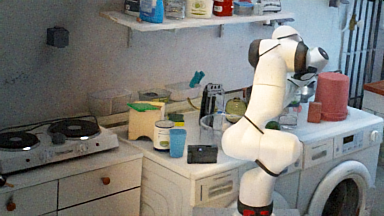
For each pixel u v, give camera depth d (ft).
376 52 14.963
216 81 11.474
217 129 9.123
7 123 8.809
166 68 10.594
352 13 13.739
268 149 7.453
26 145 8.040
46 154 8.052
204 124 9.955
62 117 9.276
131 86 10.166
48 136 8.507
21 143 8.062
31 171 7.979
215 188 8.843
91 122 8.984
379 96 13.500
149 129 9.280
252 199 7.586
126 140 9.236
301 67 7.917
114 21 9.202
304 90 11.990
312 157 10.300
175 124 9.977
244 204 7.625
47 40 8.939
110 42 9.711
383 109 13.476
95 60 9.592
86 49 9.442
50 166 8.169
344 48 14.026
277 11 10.901
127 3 9.425
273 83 7.577
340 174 10.639
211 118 9.975
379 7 14.387
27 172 7.942
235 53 11.664
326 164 10.537
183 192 8.601
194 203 8.497
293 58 7.886
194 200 8.490
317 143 10.226
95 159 8.515
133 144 9.134
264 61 7.656
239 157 7.531
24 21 8.667
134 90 10.225
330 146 10.484
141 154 8.878
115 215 8.801
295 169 9.915
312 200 10.399
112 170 8.599
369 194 11.726
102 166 8.452
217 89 9.766
